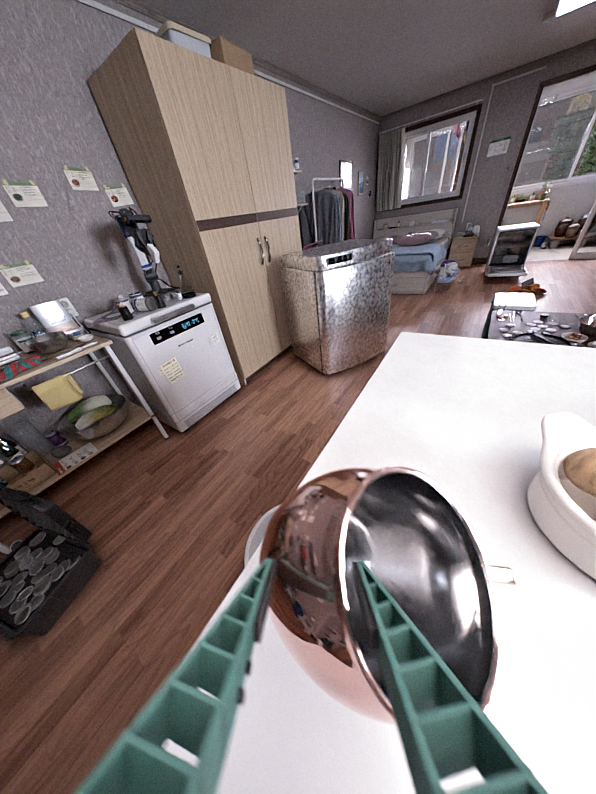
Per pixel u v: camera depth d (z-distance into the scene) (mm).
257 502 1321
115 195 1633
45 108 1313
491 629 95
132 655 900
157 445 1808
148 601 1028
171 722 51
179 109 1323
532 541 261
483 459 347
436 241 4246
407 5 1890
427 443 383
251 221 1887
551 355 520
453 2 1945
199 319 1703
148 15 1546
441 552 128
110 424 1548
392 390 502
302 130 2862
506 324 1833
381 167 4526
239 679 57
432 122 3964
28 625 918
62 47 1311
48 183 1385
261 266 2085
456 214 4358
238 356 2122
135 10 1497
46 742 767
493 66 3144
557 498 233
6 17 1158
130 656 899
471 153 3923
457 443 375
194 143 1424
